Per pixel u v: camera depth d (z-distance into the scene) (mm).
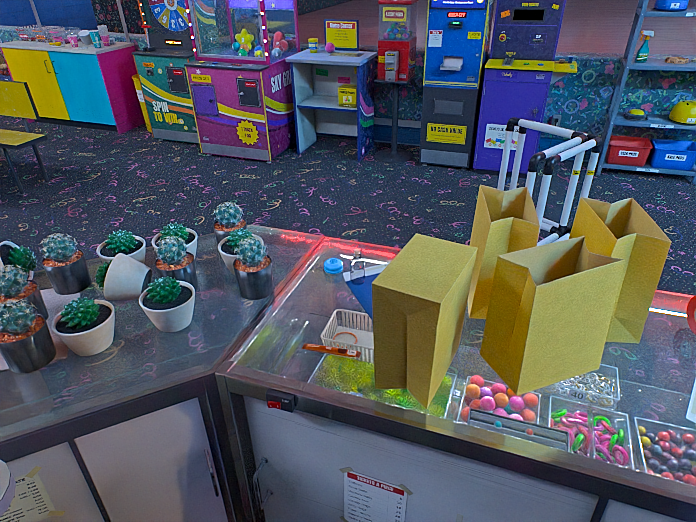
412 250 1003
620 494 875
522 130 3200
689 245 3387
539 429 1101
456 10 3924
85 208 4030
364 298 1309
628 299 1110
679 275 3091
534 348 973
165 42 5028
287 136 5001
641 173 4430
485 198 1282
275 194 4206
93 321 1145
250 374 1099
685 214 3763
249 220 3812
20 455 999
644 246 1052
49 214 3947
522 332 971
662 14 3718
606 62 4234
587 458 910
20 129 5795
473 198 4072
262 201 4094
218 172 4637
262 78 4375
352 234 3599
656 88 4212
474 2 3853
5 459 981
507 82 4013
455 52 4076
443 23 4000
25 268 1363
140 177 4560
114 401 1033
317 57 4507
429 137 4502
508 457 923
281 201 4088
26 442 983
